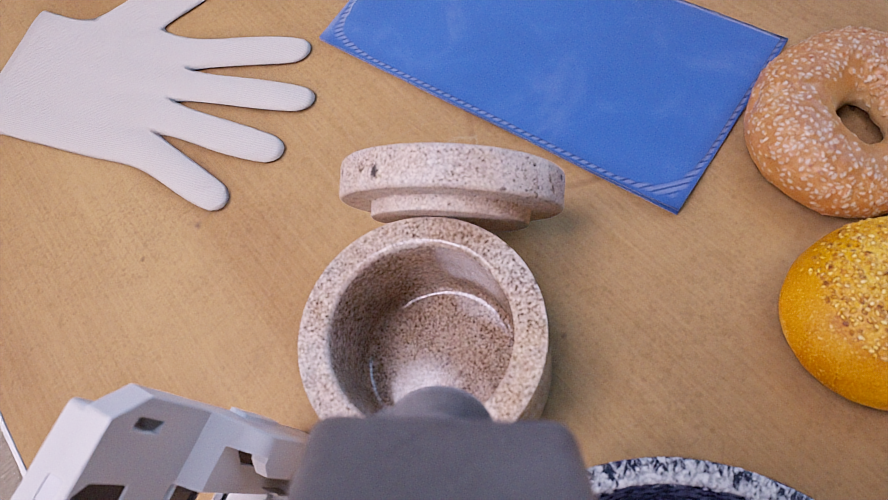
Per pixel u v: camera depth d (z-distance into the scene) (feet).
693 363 0.829
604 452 0.812
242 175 1.092
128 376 0.994
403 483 0.202
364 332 0.854
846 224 0.854
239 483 0.694
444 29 1.108
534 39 1.060
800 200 0.849
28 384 1.027
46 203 1.162
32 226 1.149
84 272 1.086
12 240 1.146
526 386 0.664
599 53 1.022
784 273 0.847
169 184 1.098
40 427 0.993
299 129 1.104
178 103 1.174
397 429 0.230
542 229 0.942
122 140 1.163
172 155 1.122
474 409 0.441
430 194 0.720
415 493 0.197
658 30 1.017
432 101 1.068
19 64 1.300
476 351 0.848
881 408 0.726
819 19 0.976
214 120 1.133
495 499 0.195
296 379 0.935
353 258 0.762
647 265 0.890
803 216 0.870
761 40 0.975
